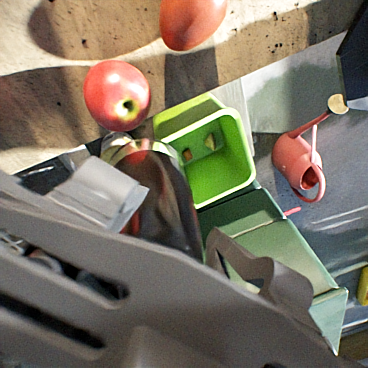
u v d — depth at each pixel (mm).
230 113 537
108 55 306
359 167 1667
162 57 321
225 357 70
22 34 278
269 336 69
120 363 61
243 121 735
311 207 1806
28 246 92
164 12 259
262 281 119
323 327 624
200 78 346
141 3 284
